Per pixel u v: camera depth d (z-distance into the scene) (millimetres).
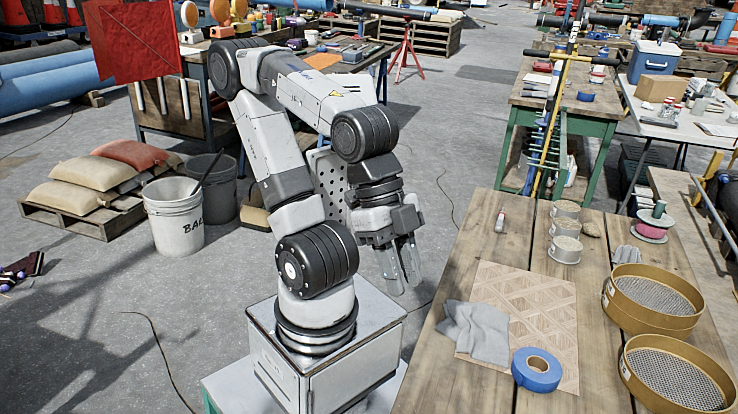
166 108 3390
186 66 3202
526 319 1163
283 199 817
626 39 5292
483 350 1063
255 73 757
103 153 3075
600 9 7560
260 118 814
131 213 2855
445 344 1076
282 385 898
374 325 916
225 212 2948
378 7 6044
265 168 822
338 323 870
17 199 2848
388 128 641
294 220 824
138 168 3011
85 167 2842
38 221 2874
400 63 6126
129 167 2942
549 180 3131
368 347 910
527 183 2815
